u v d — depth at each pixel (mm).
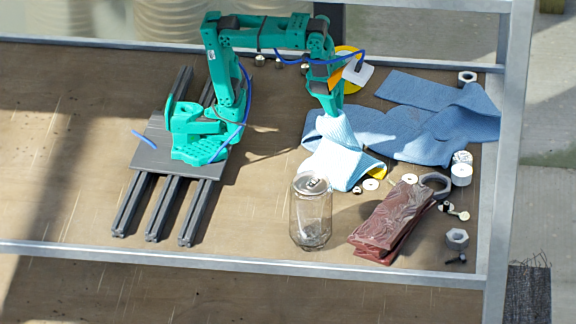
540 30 4155
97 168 2674
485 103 2761
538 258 3524
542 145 3811
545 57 4069
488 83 2839
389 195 2568
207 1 3654
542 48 4097
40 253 2529
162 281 3198
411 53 4084
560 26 4168
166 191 2603
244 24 2531
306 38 2484
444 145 2699
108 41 2921
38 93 2825
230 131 2639
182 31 3673
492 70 2861
